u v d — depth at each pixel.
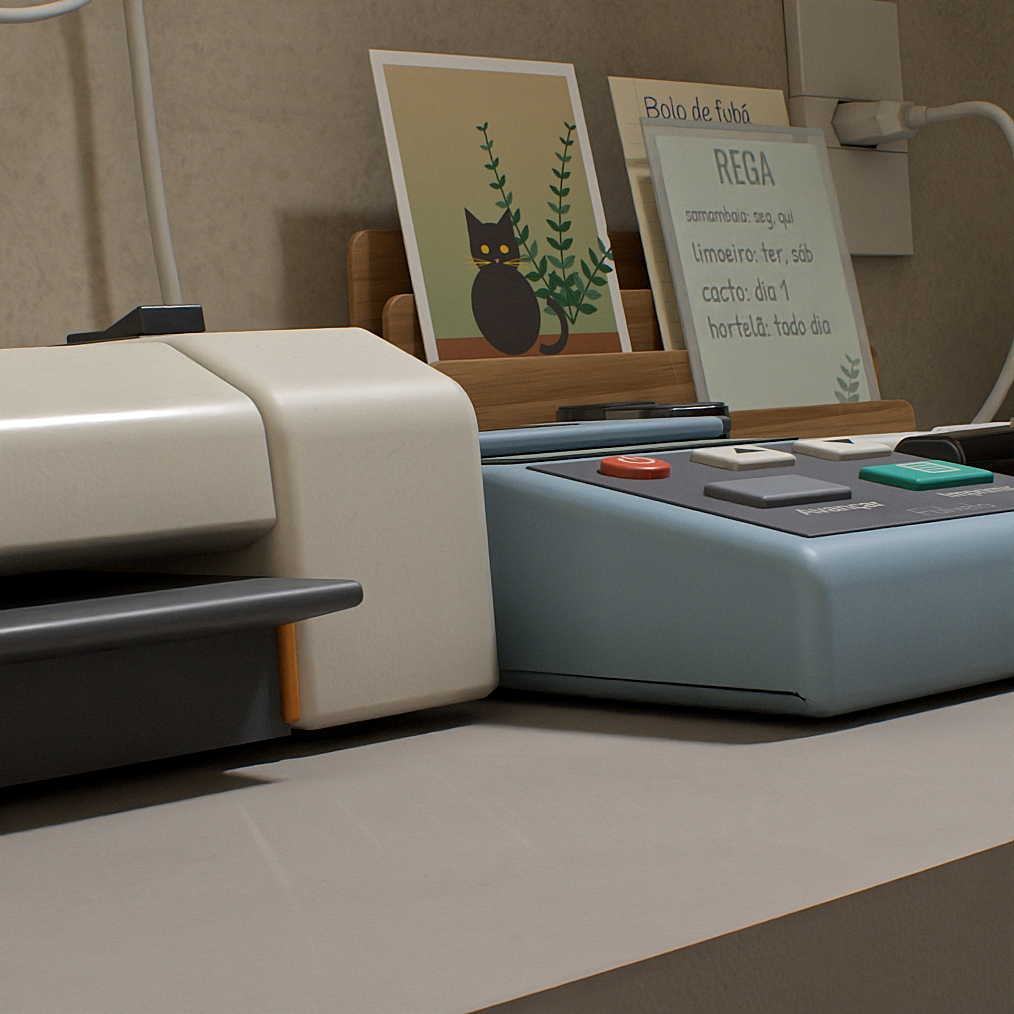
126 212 0.783
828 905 0.253
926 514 0.399
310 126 0.838
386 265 0.817
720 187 0.903
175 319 0.432
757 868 0.272
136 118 0.764
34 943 0.253
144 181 0.765
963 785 0.317
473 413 0.409
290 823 0.320
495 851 0.293
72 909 0.270
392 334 0.796
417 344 0.804
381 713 0.390
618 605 0.401
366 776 0.357
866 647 0.376
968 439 0.586
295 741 0.398
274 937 0.251
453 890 0.271
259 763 0.375
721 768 0.345
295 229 0.834
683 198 0.887
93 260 0.774
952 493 0.424
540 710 0.419
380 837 0.306
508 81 0.853
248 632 0.372
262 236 0.824
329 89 0.844
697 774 0.341
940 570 0.388
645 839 0.294
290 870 0.288
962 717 0.378
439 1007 0.219
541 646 0.417
